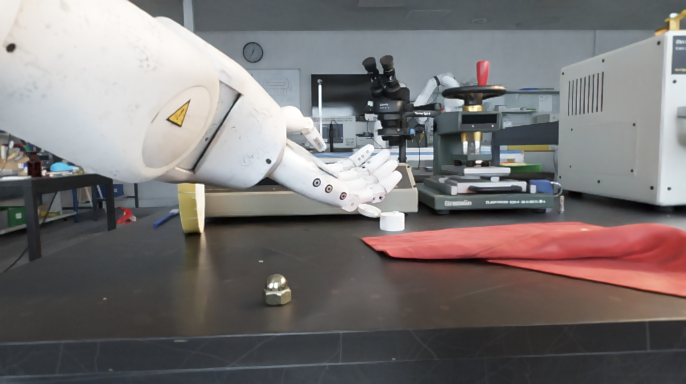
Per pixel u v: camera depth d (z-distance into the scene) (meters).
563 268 0.349
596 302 0.279
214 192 0.605
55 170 2.101
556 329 0.248
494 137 1.485
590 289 0.305
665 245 0.352
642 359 0.256
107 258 0.416
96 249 0.456
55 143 0.200
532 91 7.000
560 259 0.371
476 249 0.378
